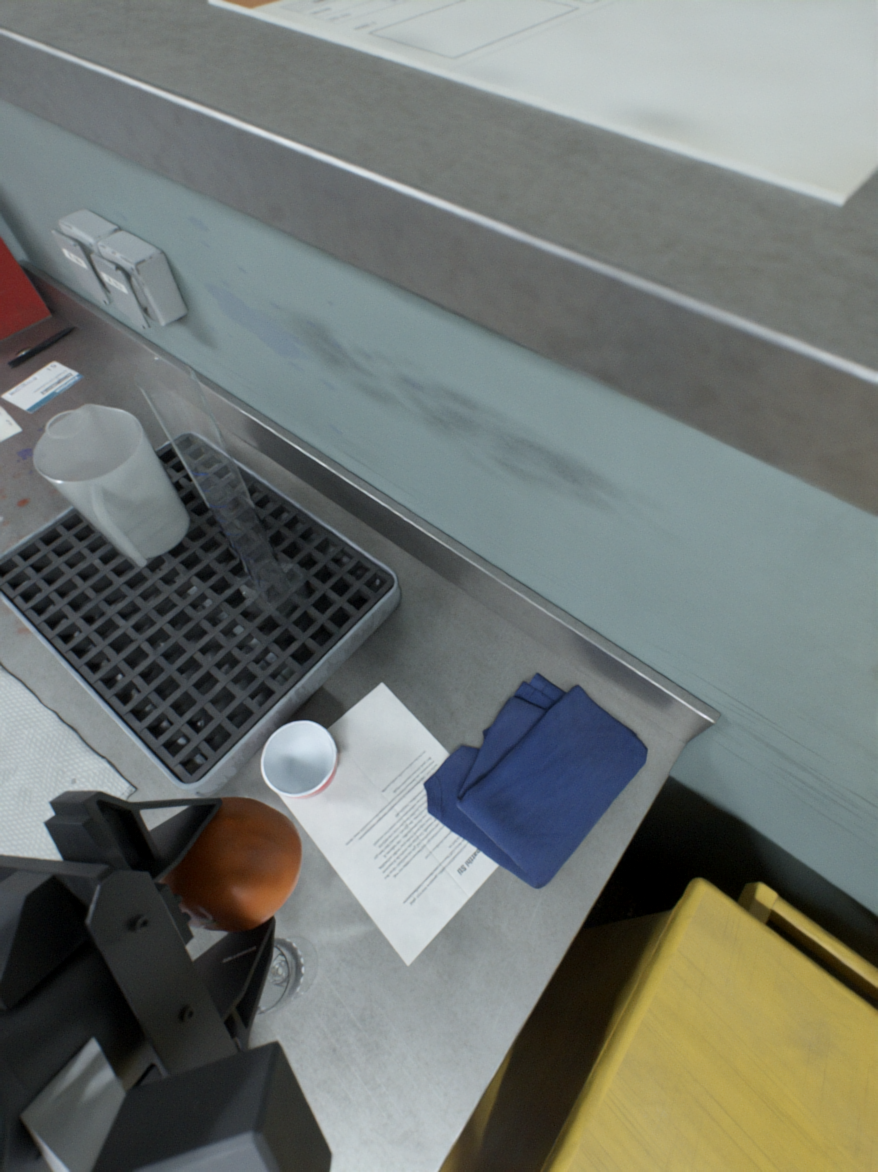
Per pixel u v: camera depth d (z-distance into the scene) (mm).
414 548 748
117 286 683
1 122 714
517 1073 768
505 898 553
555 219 96
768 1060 464
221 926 244
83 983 180
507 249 98
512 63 133
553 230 94
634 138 113
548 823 570
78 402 937
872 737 458
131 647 644
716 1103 450
